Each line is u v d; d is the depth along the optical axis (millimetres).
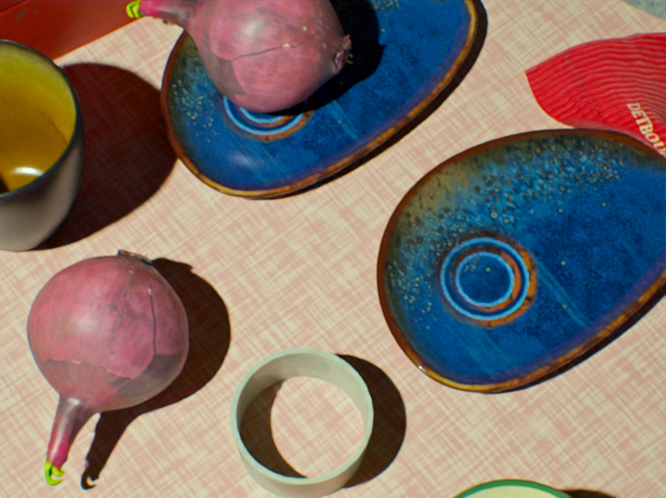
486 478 718
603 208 769
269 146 780
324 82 765
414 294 747
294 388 735
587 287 751
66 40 796
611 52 793
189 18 760
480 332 741
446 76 790
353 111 789
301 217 771
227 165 774
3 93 735
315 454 721
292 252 763
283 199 775
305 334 746
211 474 717
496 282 753
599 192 772
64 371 680
